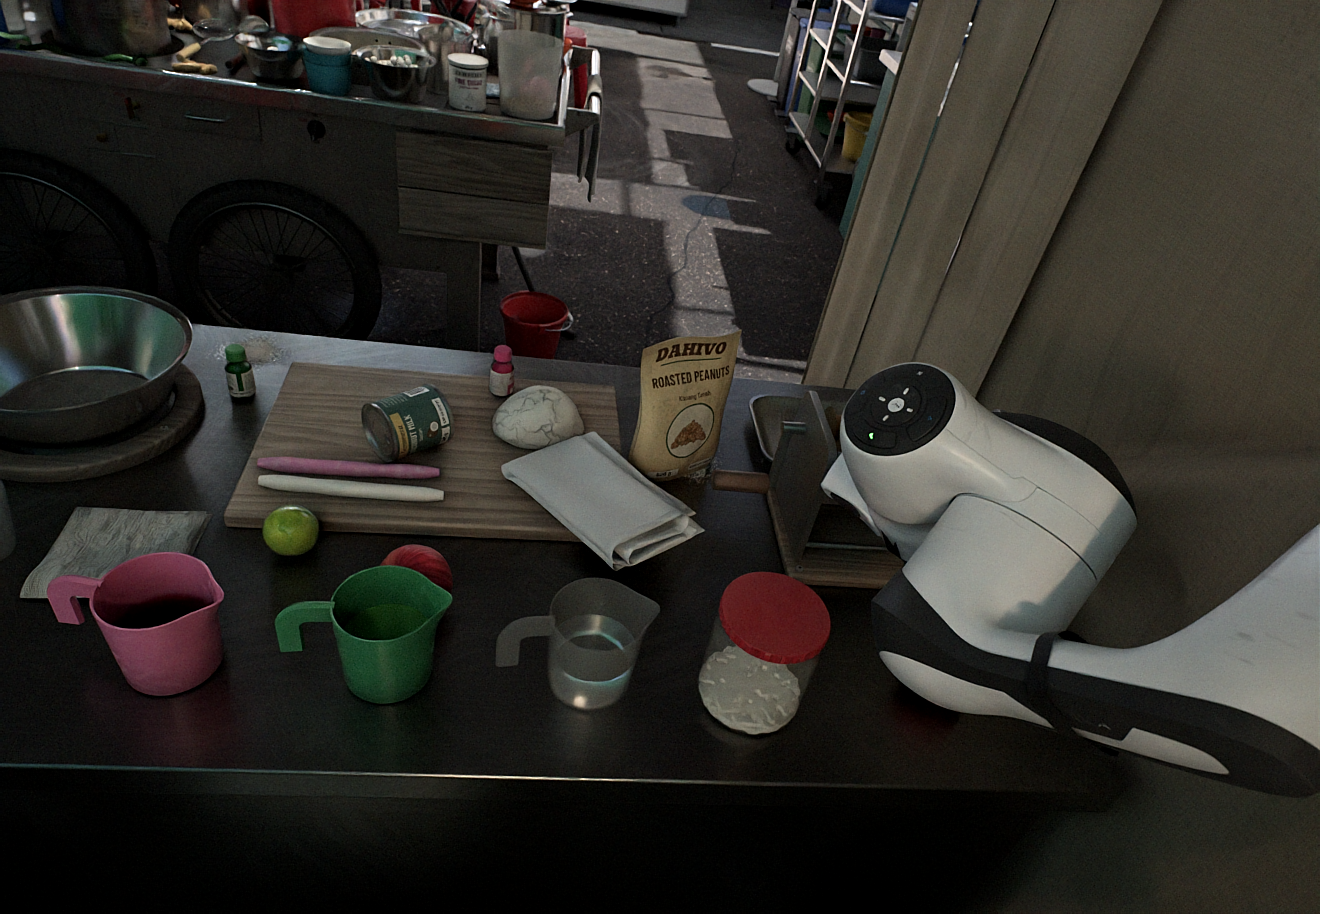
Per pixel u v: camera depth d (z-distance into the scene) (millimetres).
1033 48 1201
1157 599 914
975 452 490
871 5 3650
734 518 1055
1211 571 836
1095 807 841
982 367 1293
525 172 2176
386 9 2648
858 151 4186
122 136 2115
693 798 778
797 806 860
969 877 992
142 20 2061
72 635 778
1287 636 314
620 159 4364
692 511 963
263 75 2072
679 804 842
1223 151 892
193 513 912
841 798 796
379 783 728
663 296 3238
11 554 838
